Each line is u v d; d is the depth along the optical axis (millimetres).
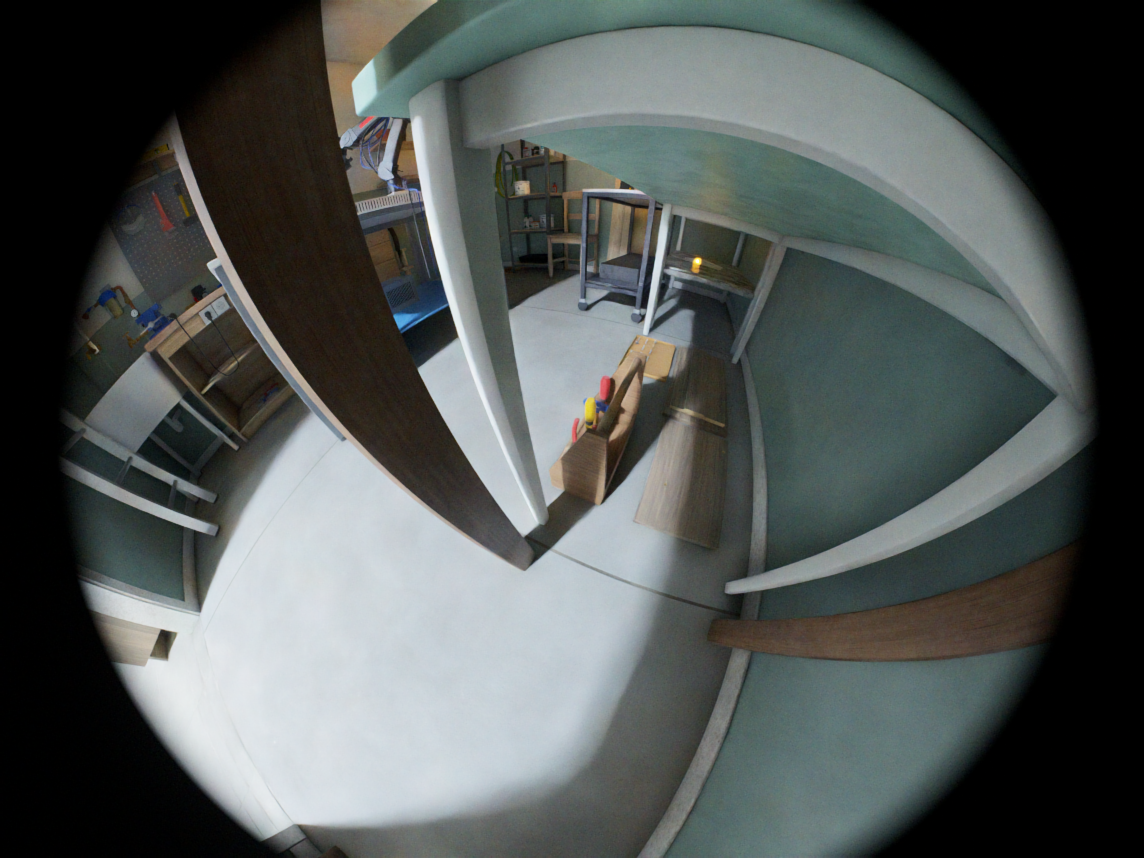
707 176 226
